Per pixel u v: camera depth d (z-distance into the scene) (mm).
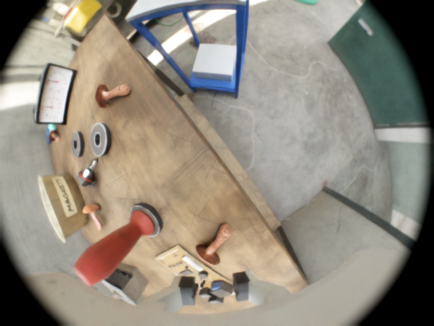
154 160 150
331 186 839
